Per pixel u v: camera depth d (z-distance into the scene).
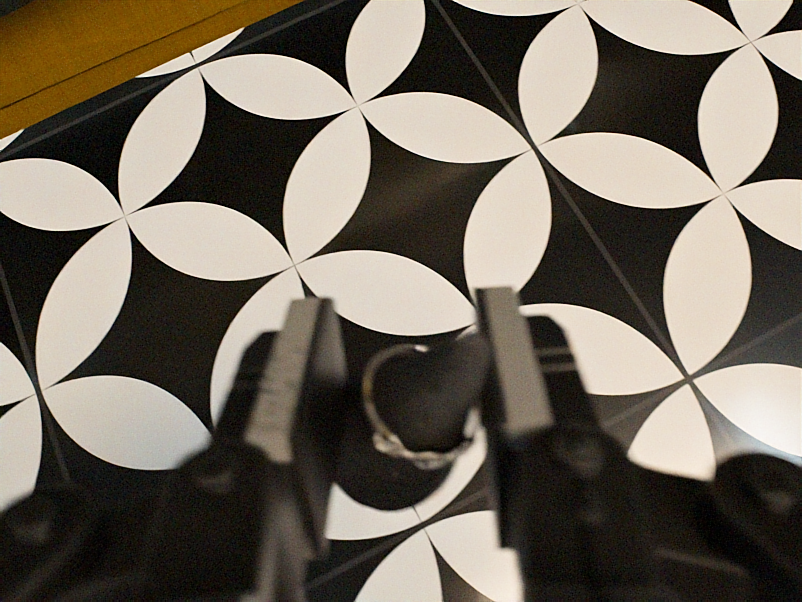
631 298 0.314
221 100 0.362
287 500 0.079
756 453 0.071
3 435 0.309
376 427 0.097
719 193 0.328
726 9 0.363
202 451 0.078
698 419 0.294
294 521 0.082
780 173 0.330
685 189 0.330
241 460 0.076
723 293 0.312
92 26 0.506
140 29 0.512
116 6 0.508
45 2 0.513
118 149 0.356
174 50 0.530
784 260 0.315
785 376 0.298
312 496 0.086
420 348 0.108
